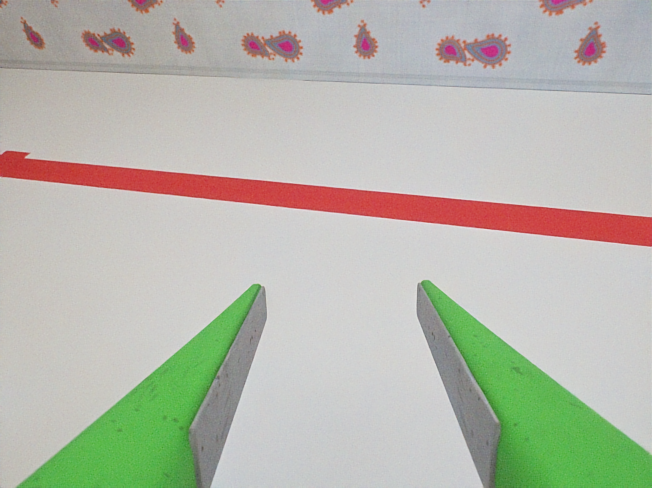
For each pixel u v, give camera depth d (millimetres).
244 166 358
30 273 291
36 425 216
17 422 218
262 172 351
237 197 330
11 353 247
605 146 339
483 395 84
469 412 91
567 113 376
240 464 196
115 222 321
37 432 213
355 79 447
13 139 420
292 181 339
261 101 435
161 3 441
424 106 403
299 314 251
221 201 329
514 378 88
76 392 227
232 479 192
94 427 76
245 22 433
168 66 491
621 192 301
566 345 224
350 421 205
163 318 256
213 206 325
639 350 219
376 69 434
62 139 413
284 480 190
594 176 315
